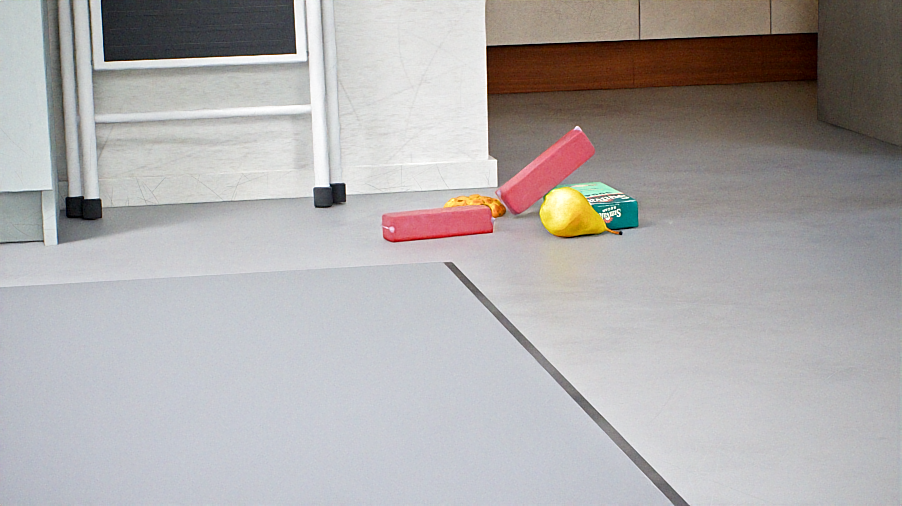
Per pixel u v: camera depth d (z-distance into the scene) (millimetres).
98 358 2186
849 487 1686
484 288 2529
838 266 2609
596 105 4452
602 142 3848
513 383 2033
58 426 1917
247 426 1900
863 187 3236
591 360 2145
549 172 3019
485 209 2904
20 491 1715
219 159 3262
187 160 3254
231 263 2737
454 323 2311
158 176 3240
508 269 2646
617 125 4097
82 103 3102
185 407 1974
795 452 1790
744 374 2069
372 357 2158
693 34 4716
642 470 1742
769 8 4737
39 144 2861
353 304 2427
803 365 2100
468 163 3321
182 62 3125
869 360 2113
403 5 3270
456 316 2347
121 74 3213
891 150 3641
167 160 3248
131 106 3224
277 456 1799
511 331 2280
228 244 2880
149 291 2535
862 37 3826
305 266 2703
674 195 3206
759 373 2071
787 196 3168
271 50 3144
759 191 3224
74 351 2222
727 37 4794
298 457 1794
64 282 2637
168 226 3042
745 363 2114
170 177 3242
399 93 3293
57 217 3004
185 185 3248
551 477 1715
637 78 4774
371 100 3288
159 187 3242
